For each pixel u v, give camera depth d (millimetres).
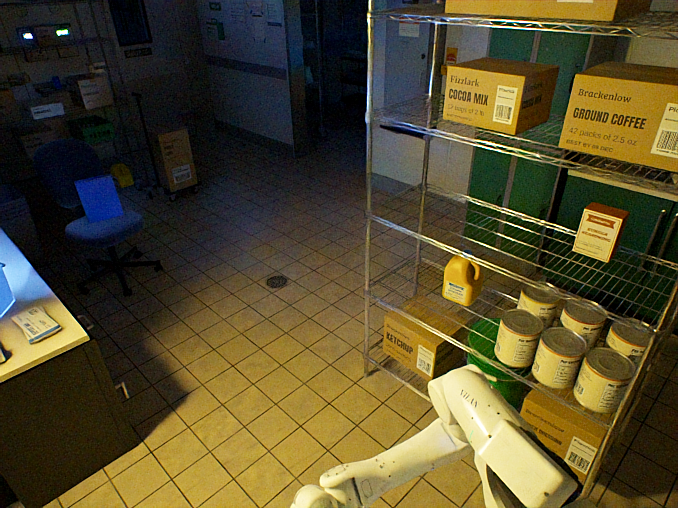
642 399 2507
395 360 2549
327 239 4043
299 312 3206
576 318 1856
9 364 1786
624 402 1572
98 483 2175
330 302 3291
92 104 4121
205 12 5901
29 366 1800
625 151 1352
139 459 2277
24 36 4859
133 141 6045
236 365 2795
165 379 2714
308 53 7152
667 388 2566
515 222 3458
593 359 1672
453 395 876
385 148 4656
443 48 3758
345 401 2545
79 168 3301
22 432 1884
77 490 2148
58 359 1875
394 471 1062
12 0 4712
